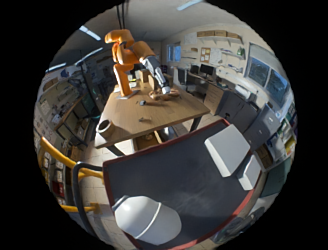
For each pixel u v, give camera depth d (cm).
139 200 11.0
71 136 81.9
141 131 34.1
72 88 83.5
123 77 47.4
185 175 23.0
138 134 34.4
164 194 18.5
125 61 23.8
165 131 91.1
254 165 14.8
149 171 24.1
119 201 9.4
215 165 24.2
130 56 23.2
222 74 138.6
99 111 138.0
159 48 341.8
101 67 275.7
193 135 34.9
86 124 121.7
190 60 216.1
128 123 37.6
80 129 97.8
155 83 62.6
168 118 39.7
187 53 205.5
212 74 169.6
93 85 96.2
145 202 10.8
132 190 18.7
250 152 22.3
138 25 74.3
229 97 118.9
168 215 8.4
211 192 17.1
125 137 32.2
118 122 38.2
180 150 29.8
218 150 23.6
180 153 28.9
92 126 146.5
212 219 8.4
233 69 91.3
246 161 20.1
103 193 56.6
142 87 73.8
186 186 20.2
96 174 55.4
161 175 23.2
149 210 8.7
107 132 29.6
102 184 64.6
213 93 139.1
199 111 44.2
